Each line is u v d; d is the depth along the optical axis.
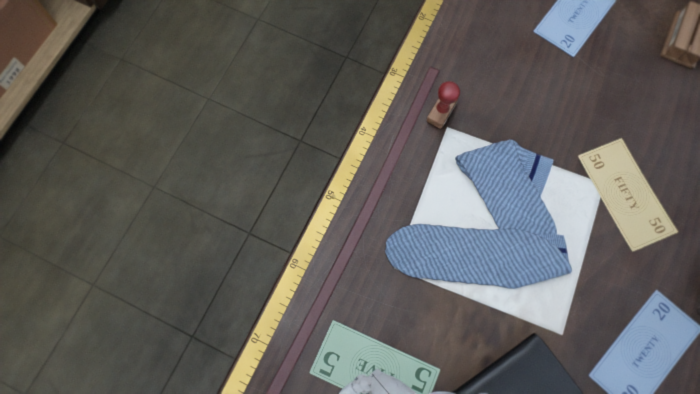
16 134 1.716
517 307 0.660
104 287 1.578
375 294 0.663
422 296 0.663
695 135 0.728
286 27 1.837
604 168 0.712
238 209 1.649
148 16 1.846
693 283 0.670
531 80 0.751
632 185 0.706
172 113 1.741
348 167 0.711
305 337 0.648
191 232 1.628
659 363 0.641
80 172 1.681
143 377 1.506
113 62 1.794
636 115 0.736
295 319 0.654
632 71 0.756
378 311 0.658
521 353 0.625
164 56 1.802
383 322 0.654
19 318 1.551
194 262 1.601
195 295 1.573
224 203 1.655
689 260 0.678
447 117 0.718
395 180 0.707
